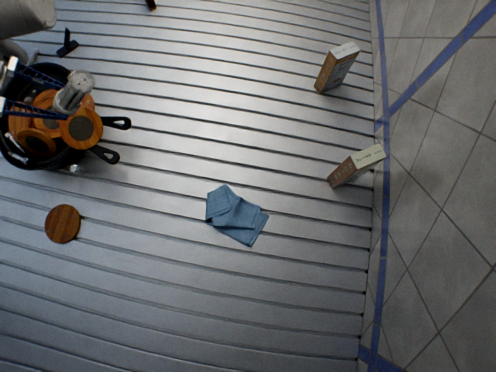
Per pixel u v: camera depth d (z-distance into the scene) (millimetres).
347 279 635
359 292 639
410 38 601
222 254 639
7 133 603
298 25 869
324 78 722
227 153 714
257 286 622
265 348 592
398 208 564
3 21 546
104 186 671
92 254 620
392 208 590
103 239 632
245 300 622
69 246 621
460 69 415
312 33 856
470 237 347
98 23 842
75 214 638
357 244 662
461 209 376
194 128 730
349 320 607
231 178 695
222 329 589
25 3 531
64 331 563
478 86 370
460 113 407
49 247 617
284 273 634
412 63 583
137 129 734
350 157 562
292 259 656
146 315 588
